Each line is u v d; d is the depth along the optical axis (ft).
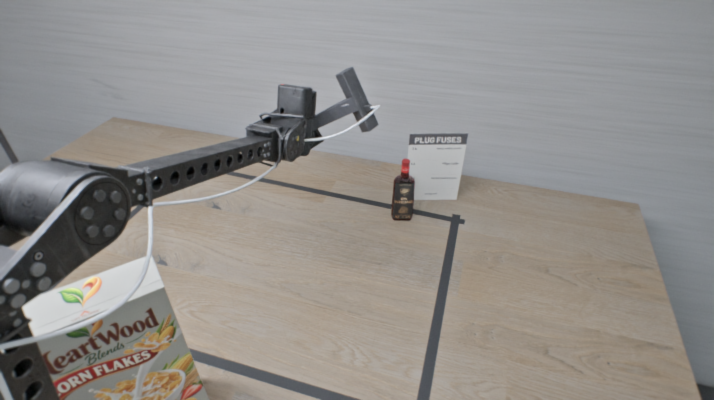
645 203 4.305
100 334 1.806
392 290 3.184
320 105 4.686
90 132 5.097
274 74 4.622
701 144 3.840
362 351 2.787
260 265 3.390
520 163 4.427
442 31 3.888
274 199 4.059
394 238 3.626
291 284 3.235
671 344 2.818
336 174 4.380
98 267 3.386
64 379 1.827
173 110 5.307
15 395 1.150
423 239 3.614
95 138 4.985
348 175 4.365
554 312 3.021
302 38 4.297
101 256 3.481
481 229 3.708
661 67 3.577
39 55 5.393
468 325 2.939
